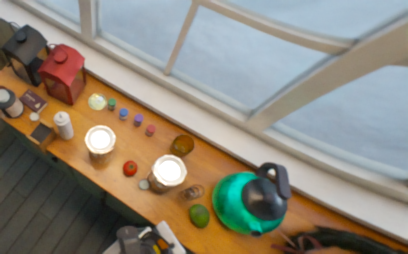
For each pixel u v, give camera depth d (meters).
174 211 0.956
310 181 0.934
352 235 0.880
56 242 1.672
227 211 0.855
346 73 0.649
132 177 1.003
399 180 0.891
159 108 1.049
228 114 0.984
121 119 1.080
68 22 1.156
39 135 0.991
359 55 0.613
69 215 1.728
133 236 0.656
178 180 0.858
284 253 0.903
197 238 0.922
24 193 1.787
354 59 0.621
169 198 0.972
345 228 0.933
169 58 0.959
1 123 1.978
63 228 1.700
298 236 0.894
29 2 1.201
